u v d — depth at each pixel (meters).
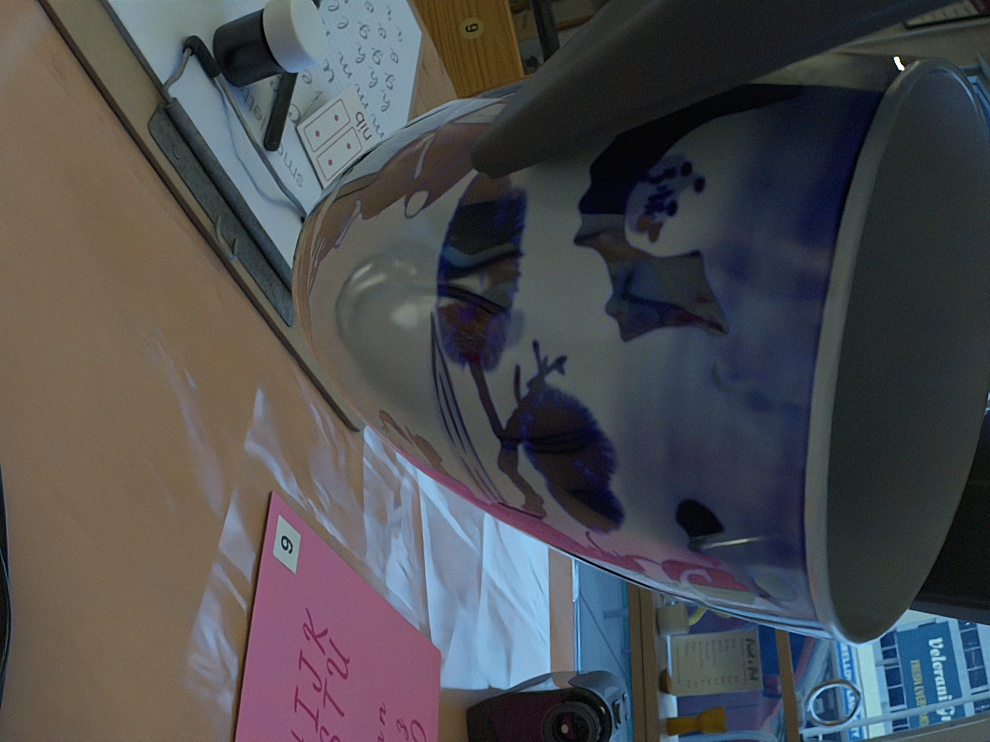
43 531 0.203
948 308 0.100
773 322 0.060
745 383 0.062
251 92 0.344
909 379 0.104
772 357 0.061
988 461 0.096
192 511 0.268
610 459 0.072
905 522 0.096
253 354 0.323
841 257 0.058
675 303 0.066
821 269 0.059
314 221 0.112
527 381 0.076
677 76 0.055
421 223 0.087
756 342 0.061
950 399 0.100
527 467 0.080
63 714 0.193
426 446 0.094
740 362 0.062
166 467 0.260
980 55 4.045
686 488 0.068
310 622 0.319
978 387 0.098
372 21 0.502
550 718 0.413
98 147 0.253
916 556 0.092
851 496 0.103
